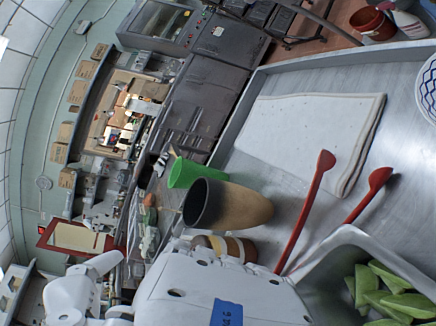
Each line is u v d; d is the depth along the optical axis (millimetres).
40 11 1644
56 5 1833
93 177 3082
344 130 231
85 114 2930
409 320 78
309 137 285
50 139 2927
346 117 233
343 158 222
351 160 209
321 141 262
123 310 58
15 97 2357
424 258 110
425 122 146
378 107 191
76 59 2538
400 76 175
